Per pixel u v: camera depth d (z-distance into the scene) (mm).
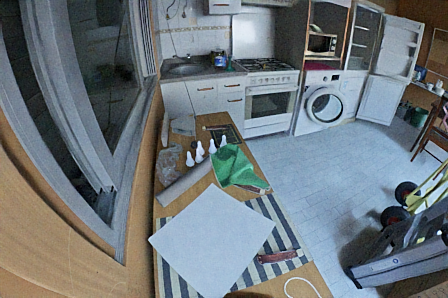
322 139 2010
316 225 1078
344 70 1805
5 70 95
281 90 1724
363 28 1714
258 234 436
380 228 929
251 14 1786
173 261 361
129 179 429
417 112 2038
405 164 1458
